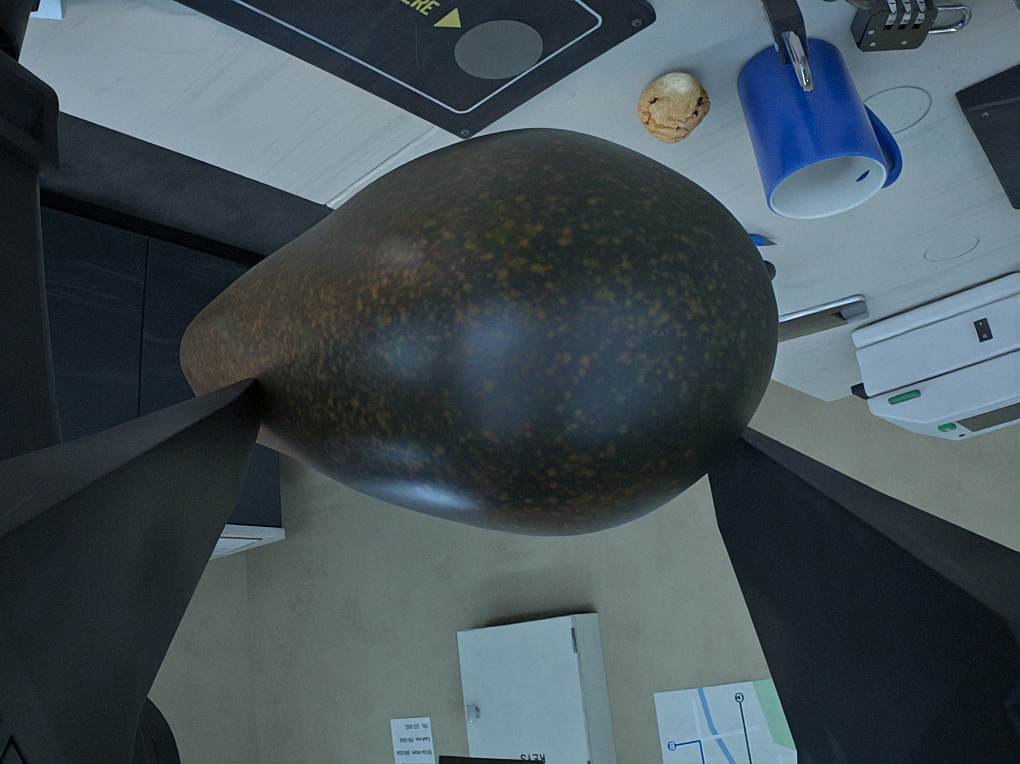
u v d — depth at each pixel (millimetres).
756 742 1356
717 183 661
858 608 97
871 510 101
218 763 2255
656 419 107
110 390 1938
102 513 89
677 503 1563
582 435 106
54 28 410
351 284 117
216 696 2328
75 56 435
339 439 124
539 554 1767
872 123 530
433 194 117
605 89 533
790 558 114
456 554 1935
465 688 1724
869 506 102
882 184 494
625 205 110
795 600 112
